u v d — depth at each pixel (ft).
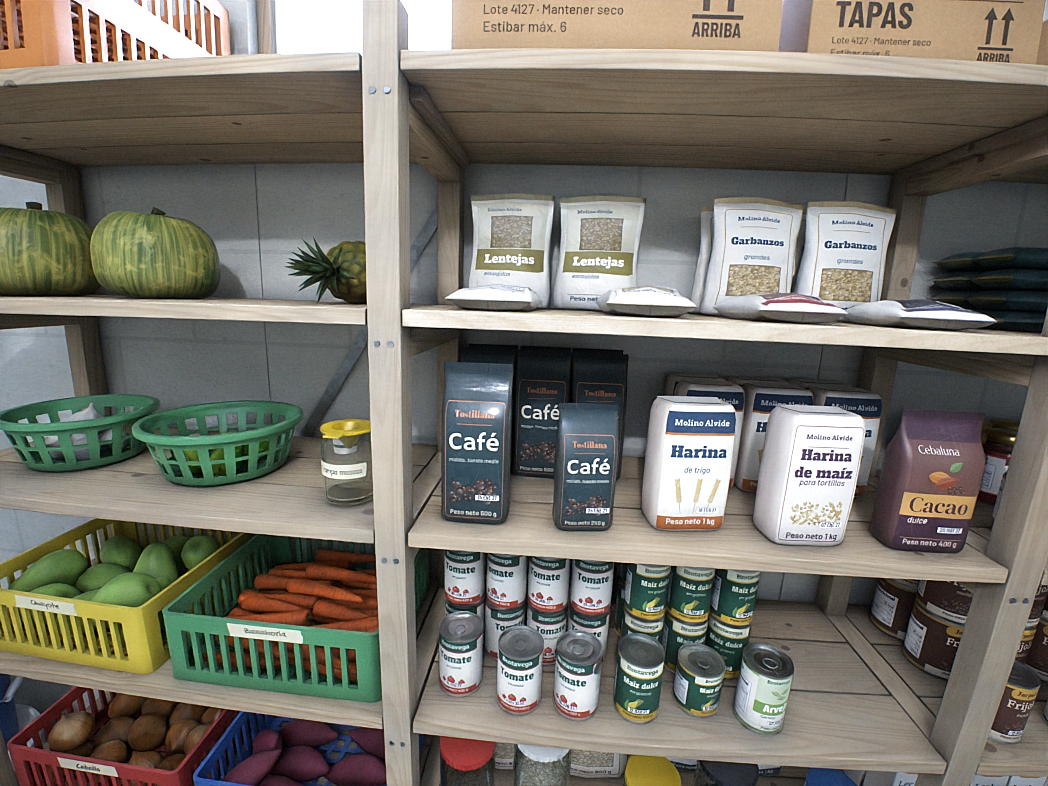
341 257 2.435
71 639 2.558
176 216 3.237
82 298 2.331
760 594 3.459
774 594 3.450
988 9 1.707
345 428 2.442
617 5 1.768
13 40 1.827
